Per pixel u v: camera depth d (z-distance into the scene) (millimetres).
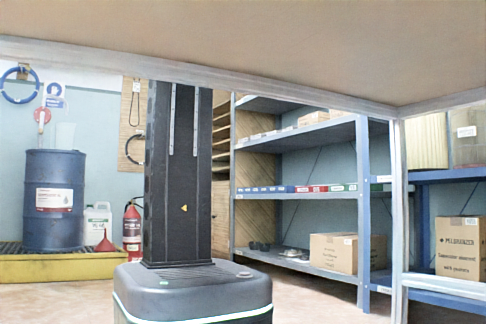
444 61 757
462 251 1095
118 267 1076
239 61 800
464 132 1105
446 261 1146
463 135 1107
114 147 2625
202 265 1143
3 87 2169
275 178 2737
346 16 583
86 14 563
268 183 2700
